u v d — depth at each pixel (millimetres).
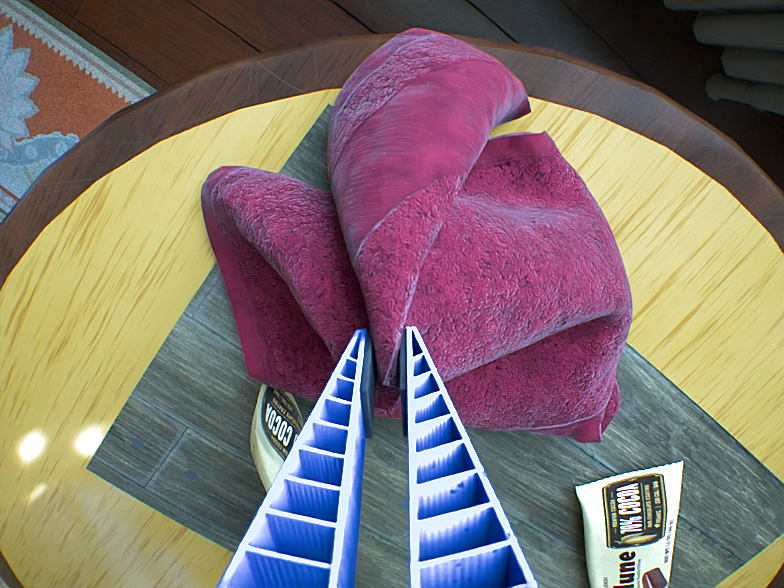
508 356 253
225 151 241
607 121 235
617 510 306
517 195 239
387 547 337
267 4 740
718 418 301
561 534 333
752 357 284
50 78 770
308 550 108
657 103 232
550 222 214
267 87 231
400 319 161
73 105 789
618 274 217
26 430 305
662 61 762
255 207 213
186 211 252
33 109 789
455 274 180
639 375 284
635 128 237
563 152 241
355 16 747
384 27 753
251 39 760
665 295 269
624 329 230
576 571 348
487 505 104
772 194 248
